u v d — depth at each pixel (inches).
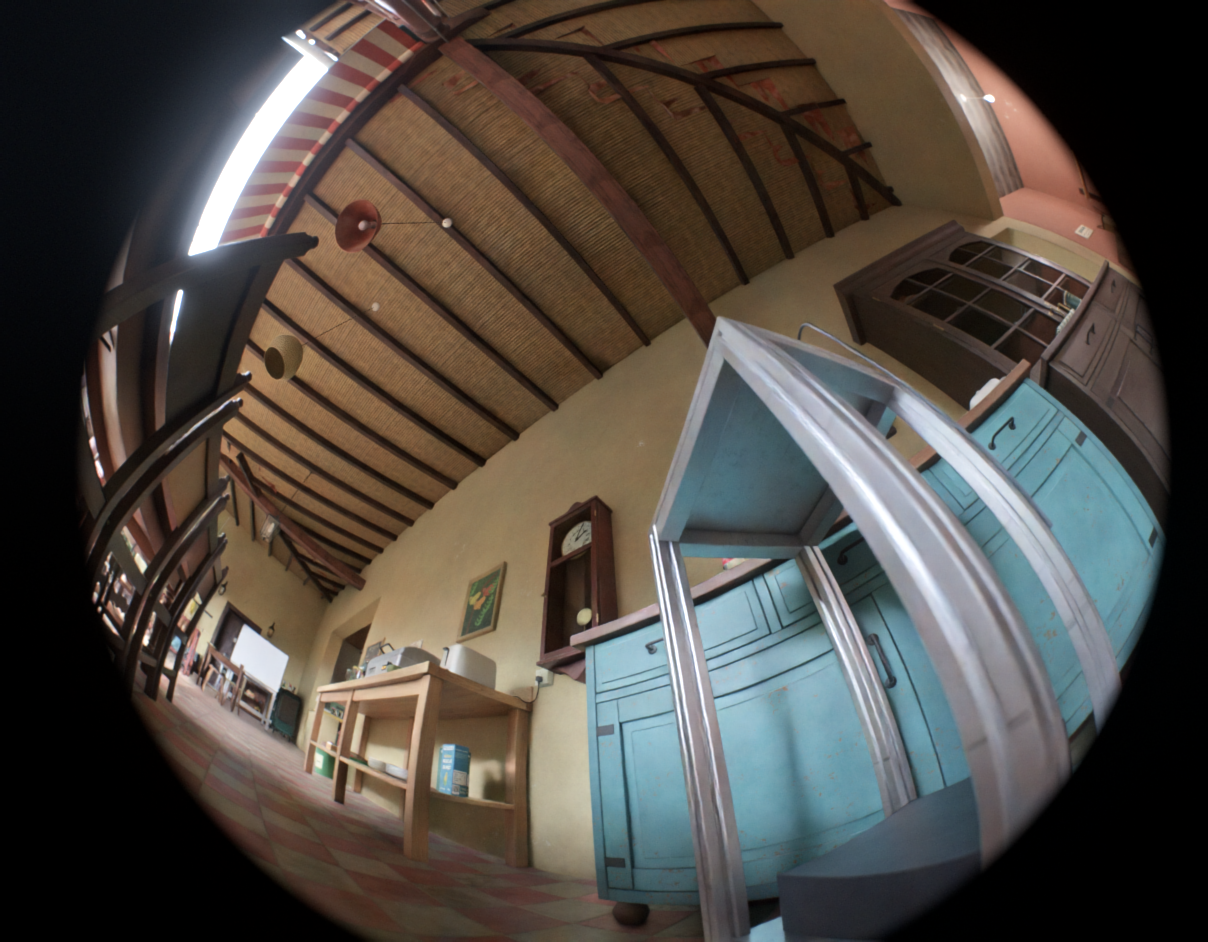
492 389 145.17
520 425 162.77
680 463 20.77
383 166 64.51
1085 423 12.05
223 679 59.82
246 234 45.74
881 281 54.16
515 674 63.86
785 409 10.68
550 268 113.59
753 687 23.51
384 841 20.03
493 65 44.82
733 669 25.36
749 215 108.37
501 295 116.42
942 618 4.15
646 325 138.92
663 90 67.89
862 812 10.45
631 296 128.09
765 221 110.53
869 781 12.08
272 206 48.13
